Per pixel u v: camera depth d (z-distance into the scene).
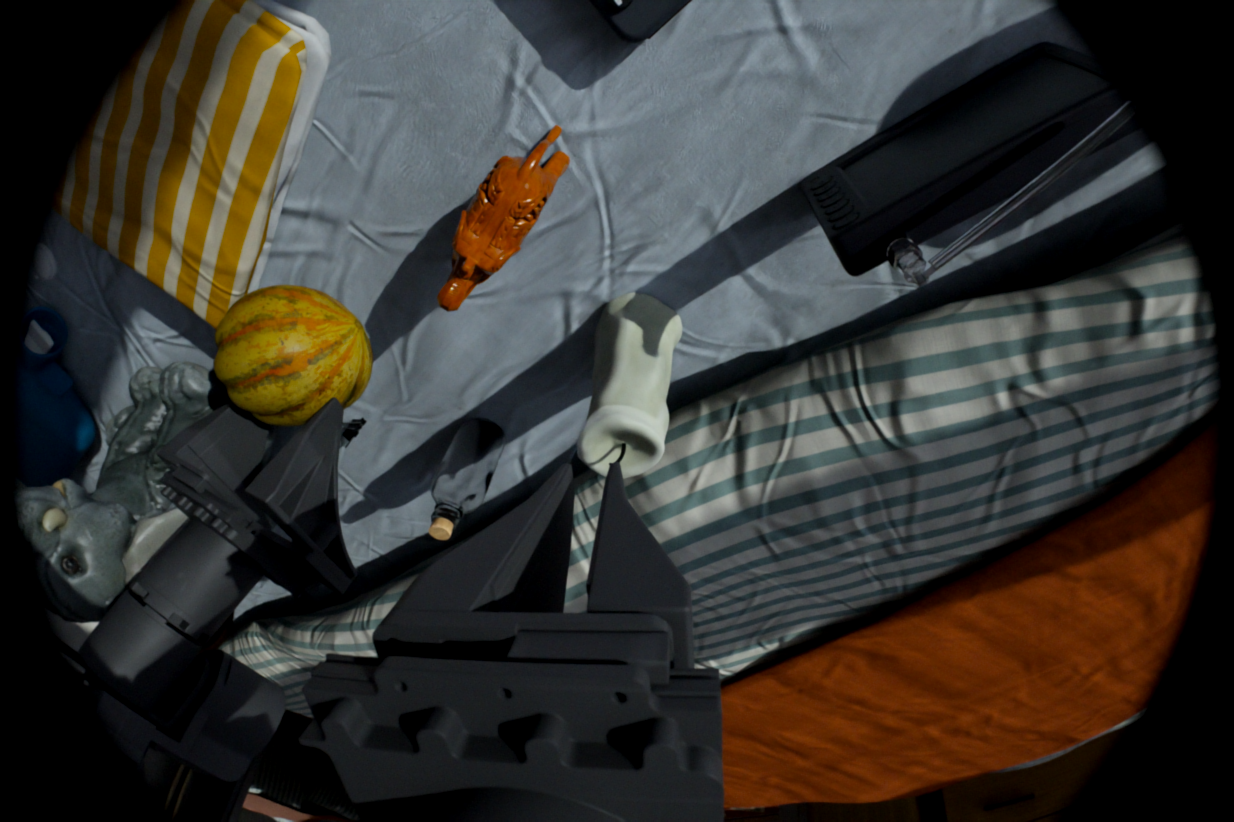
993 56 0.221
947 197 0.195
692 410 0.341
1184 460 0.268
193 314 0.379
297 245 0.331
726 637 0.471
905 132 0.239
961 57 0.225
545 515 0.149
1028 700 0.505
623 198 0.292
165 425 0.389
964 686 0.487
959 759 0.640
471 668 0.089
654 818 0.087
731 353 0.351
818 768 0.696
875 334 0.271
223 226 0.280
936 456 0.295
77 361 0.434
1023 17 0.206
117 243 0.296
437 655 0.103
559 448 0.429
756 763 0.701
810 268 0.307
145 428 0.400
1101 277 0.211
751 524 0.356
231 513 0.274
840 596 0.416
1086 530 0.317
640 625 0.097
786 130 0.260
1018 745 0.597
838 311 0.322
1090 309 0.211
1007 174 0.186
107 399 0.465
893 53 0.229
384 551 0.573
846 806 1.746
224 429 0.328
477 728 0.092
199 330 0.390
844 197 0.231
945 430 0.279
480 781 0.089
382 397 0.415
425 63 0.254
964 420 0.271
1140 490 0.288
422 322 0.362
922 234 0.207
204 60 0.222
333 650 0.513
